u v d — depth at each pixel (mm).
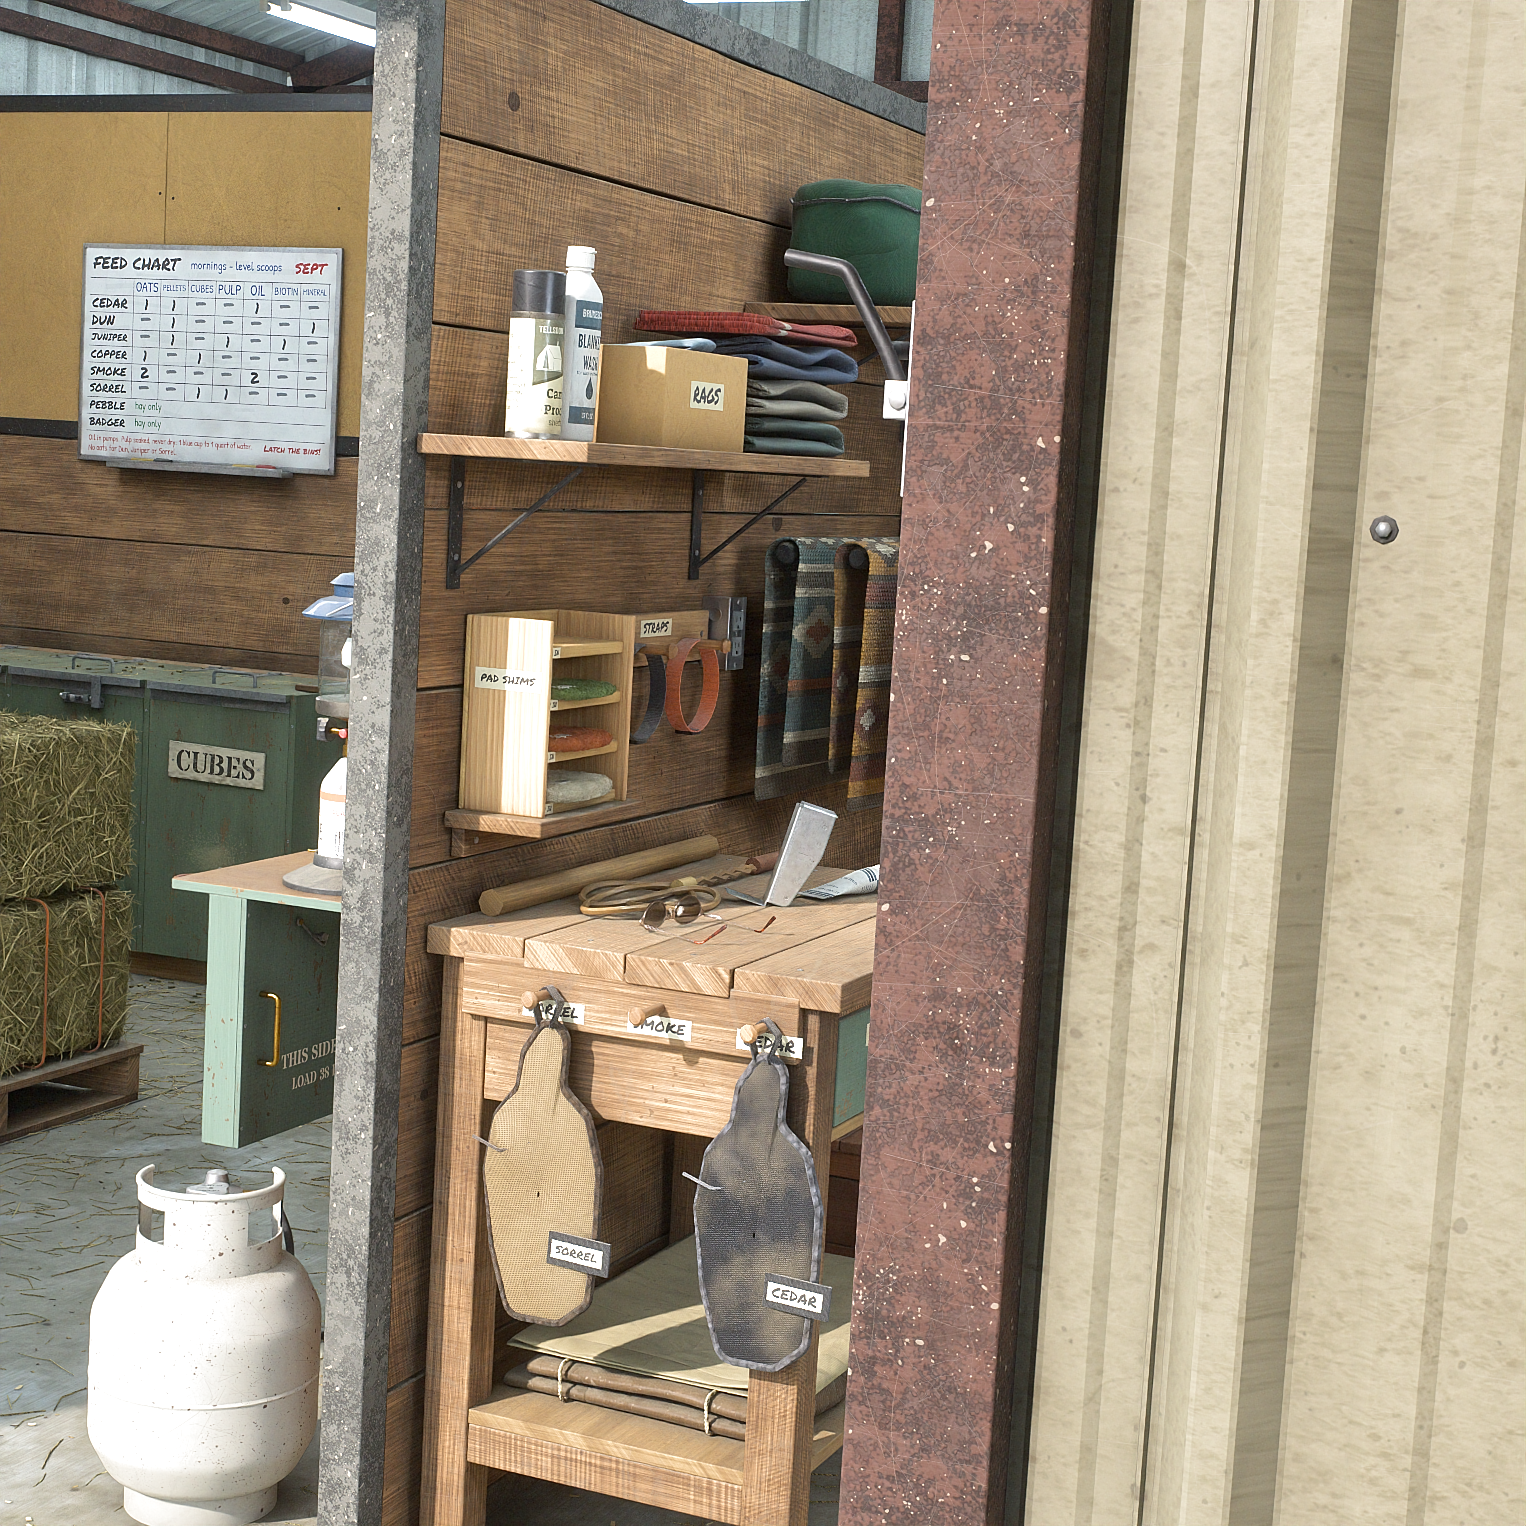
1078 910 1596
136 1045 5603
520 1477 3615
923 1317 1623
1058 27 1521
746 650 4054
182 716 6762
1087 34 1514
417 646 3148
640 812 3442
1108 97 1553
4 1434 3728
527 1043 3154
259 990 3696
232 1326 3374
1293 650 1502
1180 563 1557
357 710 3124
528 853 3462
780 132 3979
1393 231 1490
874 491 4489
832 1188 3986
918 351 1573
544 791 3220
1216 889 1549
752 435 3671
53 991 5350
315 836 6756
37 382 7534
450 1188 3261
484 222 3196
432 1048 3278
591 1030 3140
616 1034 3127
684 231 3712
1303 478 1491
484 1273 3284
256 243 7189
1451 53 1469
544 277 3052
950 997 1598
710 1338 3417
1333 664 1517
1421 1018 1516
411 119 3027
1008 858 1575
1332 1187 1551
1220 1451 1559
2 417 7593
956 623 1577
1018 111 1535
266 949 3702
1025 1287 1636
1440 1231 1524
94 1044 5590
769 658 3959
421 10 3016
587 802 3357
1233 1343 1551
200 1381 3360
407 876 3180
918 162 4527
